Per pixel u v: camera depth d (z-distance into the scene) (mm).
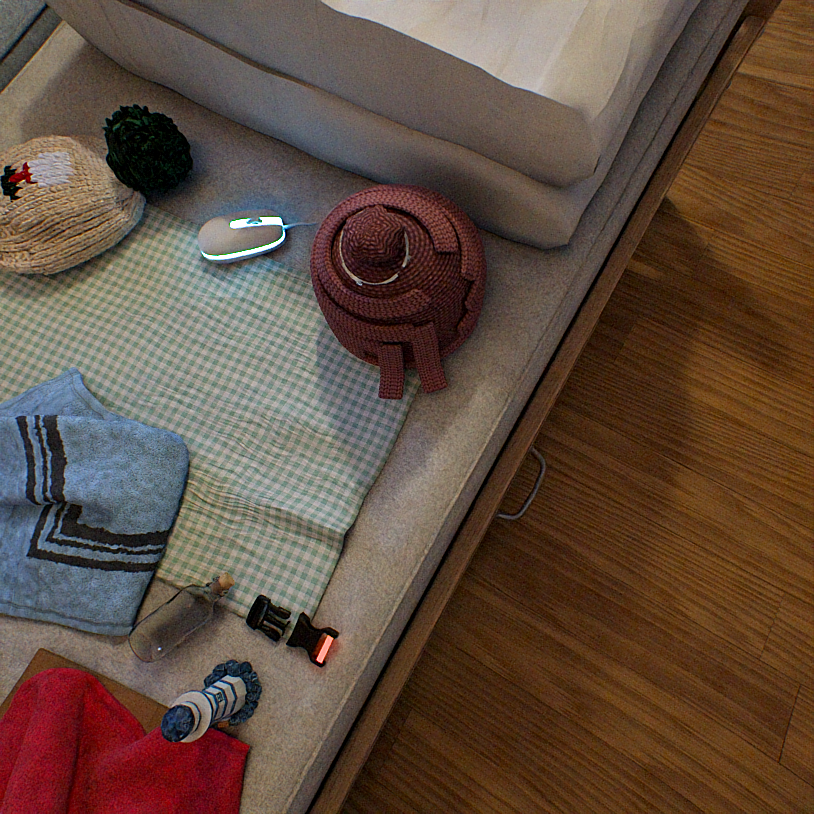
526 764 1010
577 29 476
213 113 746
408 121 573
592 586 1083
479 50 479
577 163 502
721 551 1085
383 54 507
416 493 592
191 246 690
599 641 1056
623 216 703
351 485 595
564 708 1029
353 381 628
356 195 550
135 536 565
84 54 784
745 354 1187
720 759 996
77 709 536
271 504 581
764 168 1304
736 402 1161
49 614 576
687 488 1121
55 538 568
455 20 493
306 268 674
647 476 1132
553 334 654
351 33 506
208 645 564
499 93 480
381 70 523
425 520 588
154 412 634
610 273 790
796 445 1129
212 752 528
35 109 764
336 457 601
